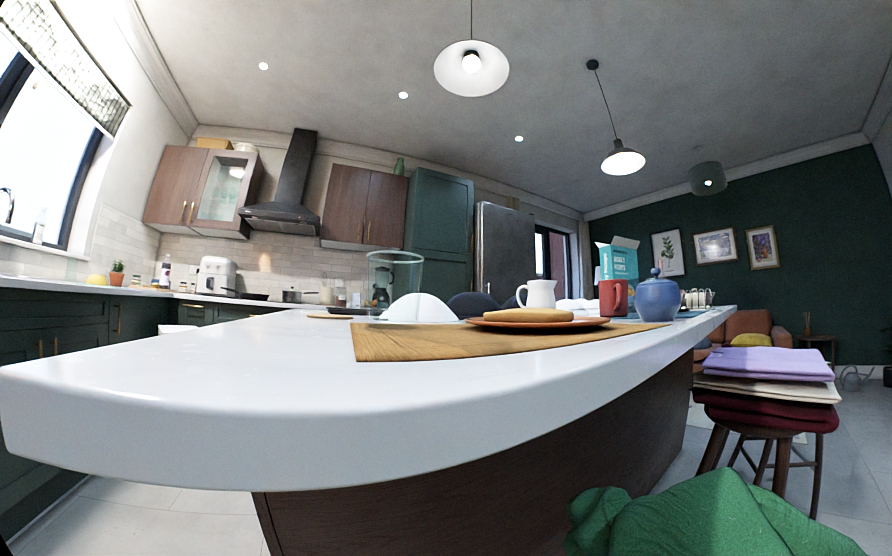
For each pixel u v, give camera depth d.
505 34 1.194
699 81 1.172
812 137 1.076
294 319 0.349
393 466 0.067
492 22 1.111
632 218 3.520
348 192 2.112
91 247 0.647
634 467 0.664
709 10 0.655
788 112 1.008
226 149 1.543
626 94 1.535
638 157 1.167
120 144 0.736
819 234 1.233
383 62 1.404
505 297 2.406
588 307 1.020
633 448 0.654
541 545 0.415
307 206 2.208
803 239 1.399
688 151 2.036
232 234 1.679
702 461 0.401
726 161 1.989
